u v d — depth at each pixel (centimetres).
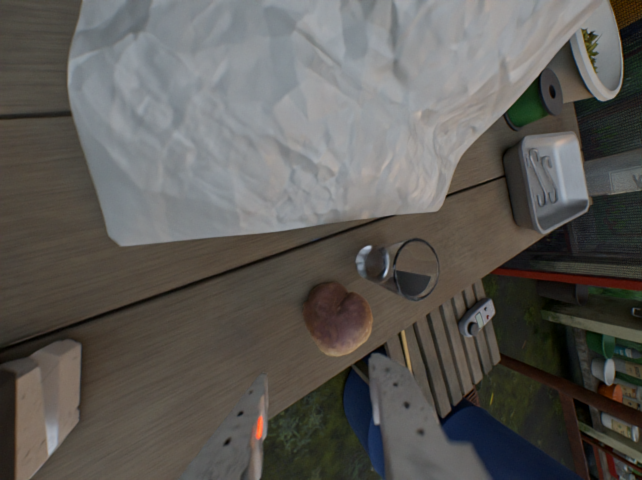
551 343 206.4
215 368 14.7
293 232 17.5
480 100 15.5
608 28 34.3
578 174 36.0
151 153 11.3
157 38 10.3
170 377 13.7
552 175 36.9
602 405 54.4
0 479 6.5
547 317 197.6
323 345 14.4
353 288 19.6
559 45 13.3
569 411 65.3
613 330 162.1
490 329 70.1
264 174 13.5
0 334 10.8
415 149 16.1
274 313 16.5
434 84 14.0
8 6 11.5
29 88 11.7
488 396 162.4
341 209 17.2
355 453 113.6
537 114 29.5
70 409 11.0
